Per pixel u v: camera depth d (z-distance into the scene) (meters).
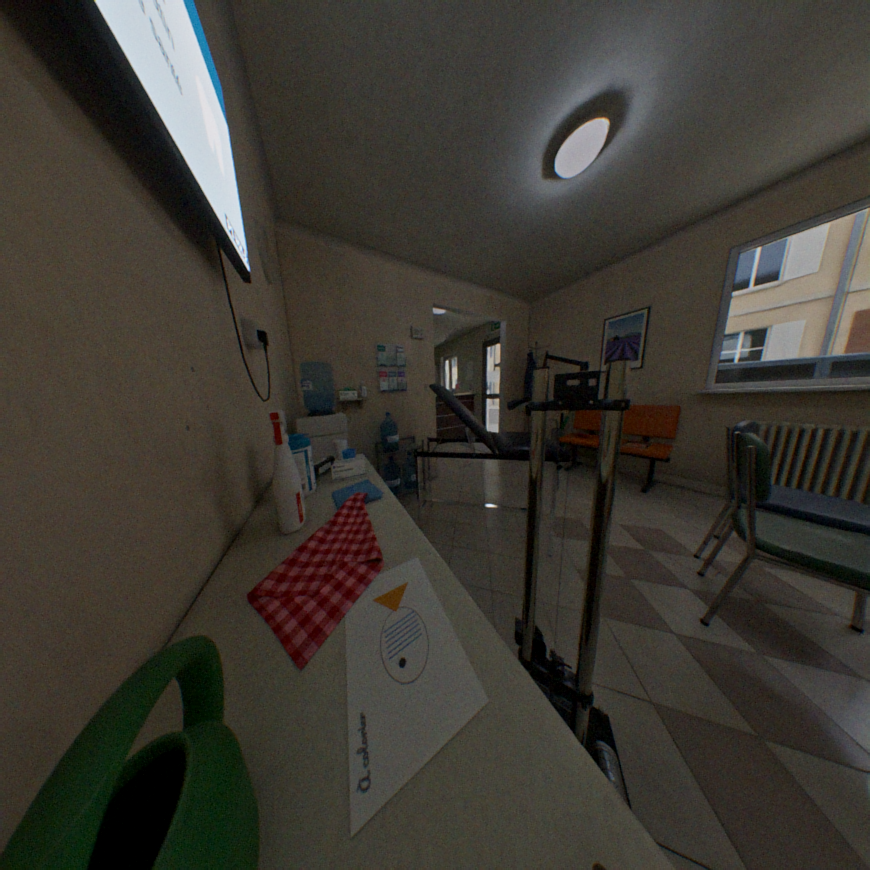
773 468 1.712
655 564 1.308
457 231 1.912
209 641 0.174
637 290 2.391
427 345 2.596
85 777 0.088
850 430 1.456
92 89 0.258
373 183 1.442
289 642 0.264
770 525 0.923
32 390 0.175
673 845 0.513
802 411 1.640
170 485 0.312
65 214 0.214
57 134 0.215
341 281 1.998
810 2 0.839
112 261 0.260
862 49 0.970
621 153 1.347
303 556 0.402
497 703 0.203
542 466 0.501
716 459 2.026
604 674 0.822
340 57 0.904
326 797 0.160
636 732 0.681
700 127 1.233
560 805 0.152
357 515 0.536
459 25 0.843
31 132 0.193
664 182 1.559
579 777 0.163
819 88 1.094
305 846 0.143
